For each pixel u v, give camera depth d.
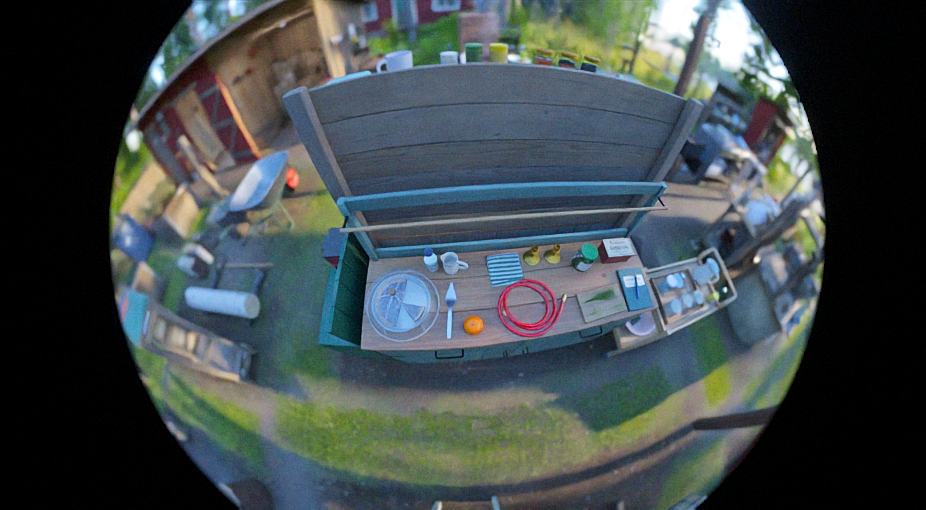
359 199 0.760
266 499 0.572
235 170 3.212
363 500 0.854
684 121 0.630
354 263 1.108
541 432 1.222
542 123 0.718
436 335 0.883
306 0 1.613
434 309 0.948
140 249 1.707
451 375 1.501
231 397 1.131
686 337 1.481
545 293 0.979
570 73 0.569
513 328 0.895
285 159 2.078
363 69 3.431
